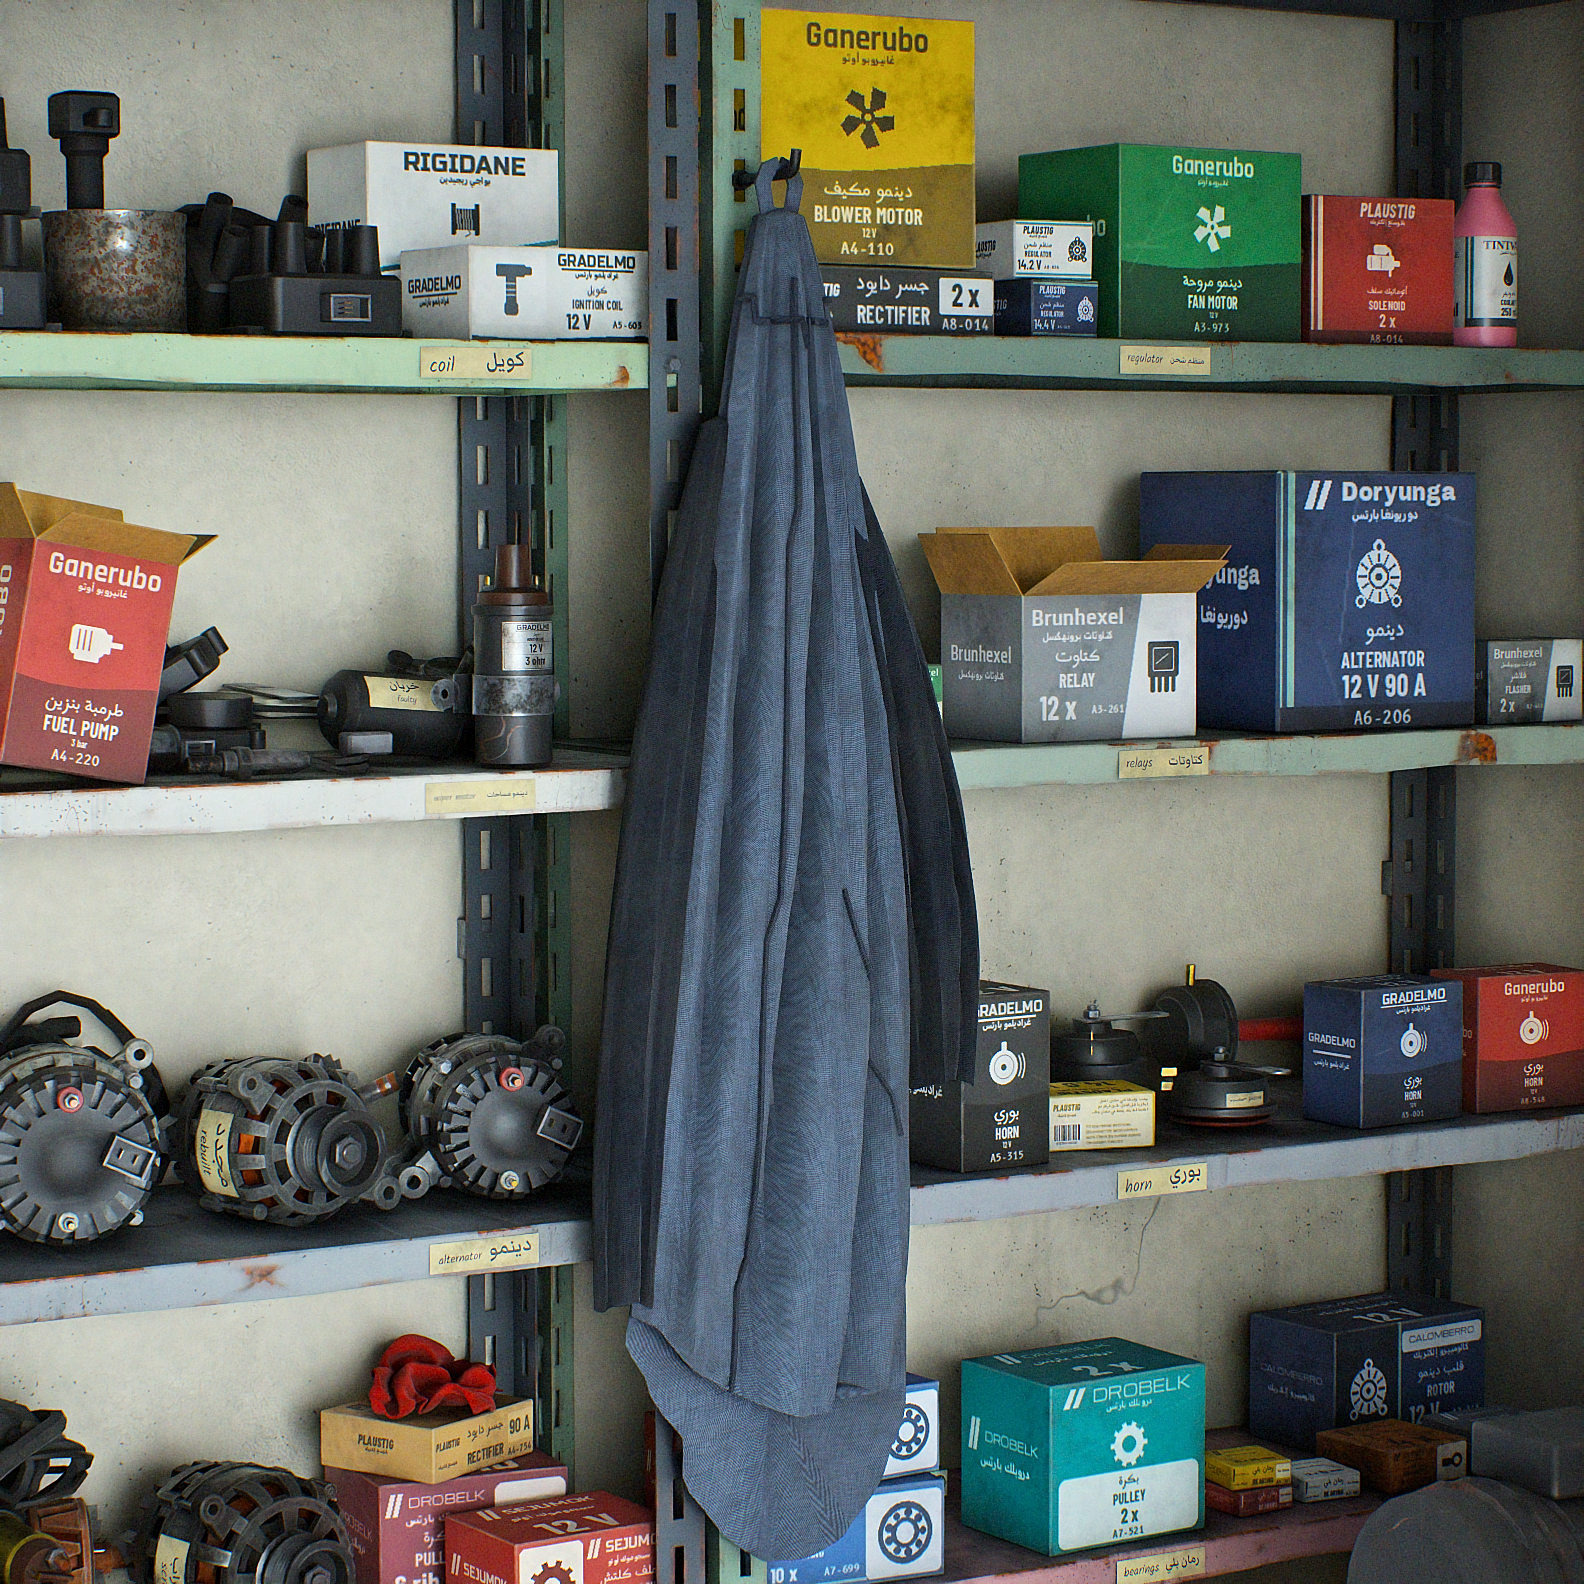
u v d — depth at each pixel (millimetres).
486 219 2925
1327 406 3521
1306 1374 3408
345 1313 3078
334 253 2754
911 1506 3008
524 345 2755
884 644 2834
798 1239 2801
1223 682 3211
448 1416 2953
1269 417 3489
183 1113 2818
